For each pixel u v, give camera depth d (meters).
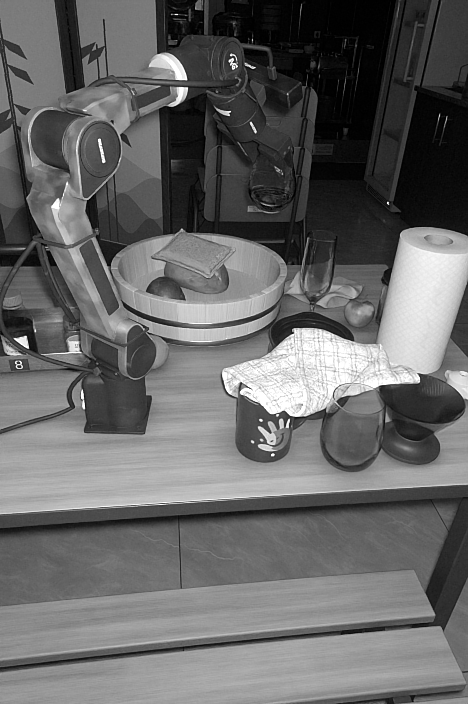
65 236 0.585
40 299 1.127
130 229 2.290
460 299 0.898
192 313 0.951
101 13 1.891
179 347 0.994
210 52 0.670
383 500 0.730
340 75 6.279
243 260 1.227
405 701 0.814
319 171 5.122
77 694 0.777
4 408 0.824
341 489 0.716
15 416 0.810
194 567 1.452
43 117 0.564
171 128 5.125
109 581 1.407
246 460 0.753
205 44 0.672
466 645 1.313
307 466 0.749
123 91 0.586
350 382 0.763
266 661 0.826
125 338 0.694
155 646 0.847
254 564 1.469
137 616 0.876
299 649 0.844
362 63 6.188
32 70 1.953
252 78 0.784
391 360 0.962
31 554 1.465
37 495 0.683
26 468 0.722
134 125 2.047
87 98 0.563
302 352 0.778
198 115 5.107
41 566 1.435
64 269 0.640
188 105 5.246
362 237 3.677
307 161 1.833
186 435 0.791
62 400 0.847
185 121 5.107
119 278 1.014
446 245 0.863
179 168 5.003
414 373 0.774
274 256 1.142
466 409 0.877
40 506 0.669
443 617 1.012
